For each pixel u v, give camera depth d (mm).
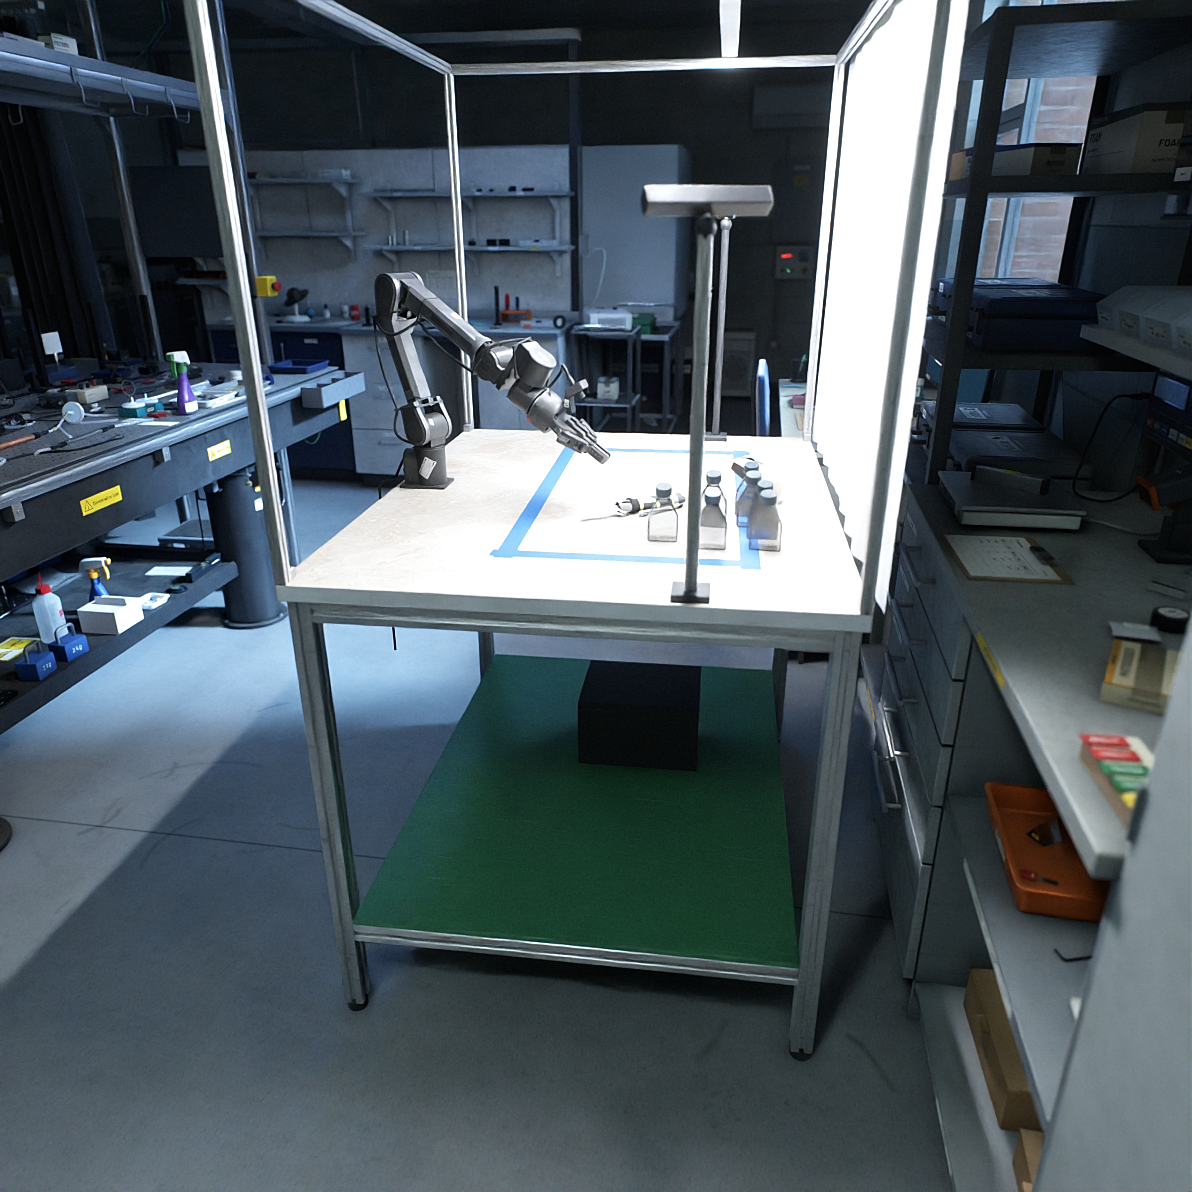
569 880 1808
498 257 5151
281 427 3222
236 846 2273
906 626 1942
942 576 1619
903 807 1845
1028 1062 1086
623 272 5932
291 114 7815
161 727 2804
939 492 1960
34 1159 1530
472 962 1917
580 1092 1634
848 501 1651
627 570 1496
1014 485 1801
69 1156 1534
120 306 6718
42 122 3691
